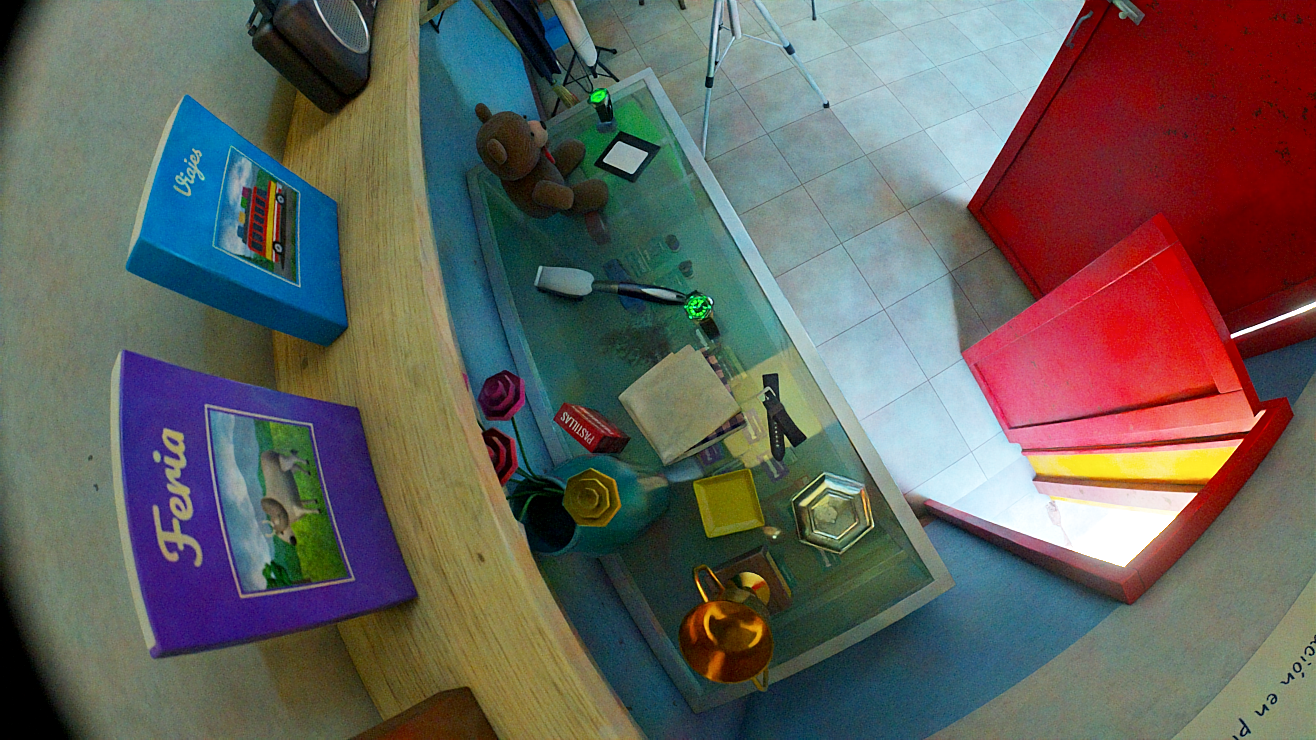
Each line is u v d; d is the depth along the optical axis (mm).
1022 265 1702
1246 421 594
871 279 1751
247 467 117
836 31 2096
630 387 690
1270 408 534
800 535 606
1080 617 505
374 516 194
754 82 2002
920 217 1819
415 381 229
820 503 606
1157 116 845
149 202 75
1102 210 1182
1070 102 1067
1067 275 1486
